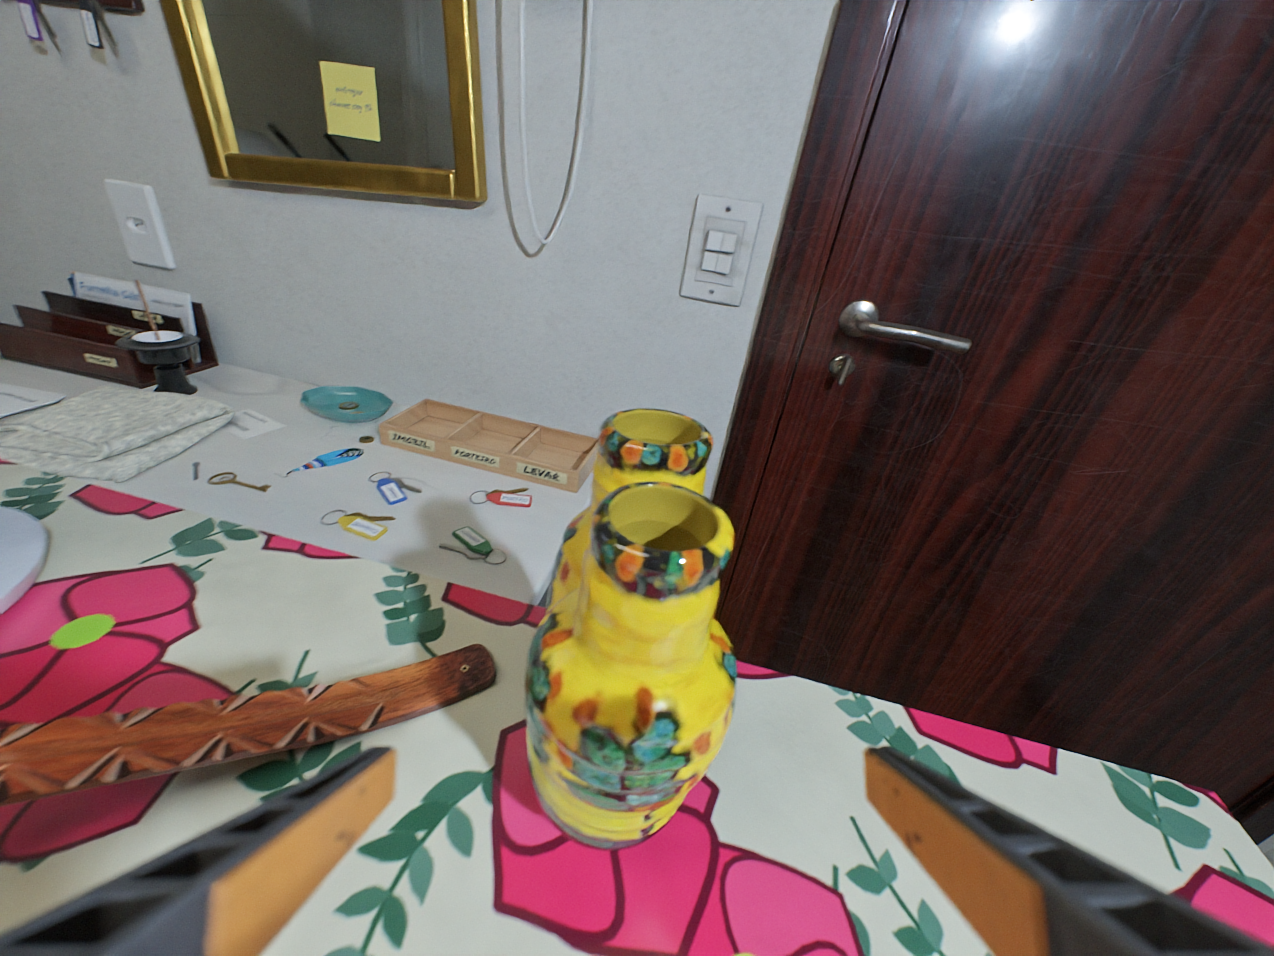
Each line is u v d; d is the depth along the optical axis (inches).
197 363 32.86
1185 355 22.55
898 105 20.91
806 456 28.79
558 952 8.20
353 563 15.24
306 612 13.43
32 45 28.13
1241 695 29.35
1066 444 25.36
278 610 13.37
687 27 21.26
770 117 22.01
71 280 32.65
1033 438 25.58
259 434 26.74
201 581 13.88
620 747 5.82
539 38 22.62
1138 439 24.51
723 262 24.52
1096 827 11.18
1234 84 18.49
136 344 27.00
